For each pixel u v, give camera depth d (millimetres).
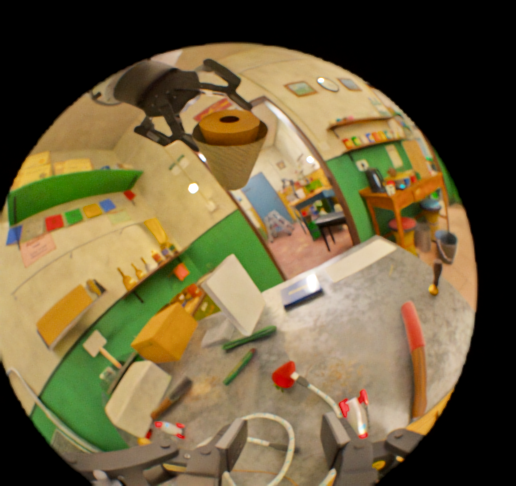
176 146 996
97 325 610
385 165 597
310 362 214
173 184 1232
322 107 487
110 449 237
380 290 206
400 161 445
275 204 4340
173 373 420
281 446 111
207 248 1547
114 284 809
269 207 4435
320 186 2529
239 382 268
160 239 1277
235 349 363
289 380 186
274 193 4154
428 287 106
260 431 154
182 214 1395
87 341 497
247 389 243
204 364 380
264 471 86
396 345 118
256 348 324
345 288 284
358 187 874
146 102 54
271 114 1511
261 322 392
